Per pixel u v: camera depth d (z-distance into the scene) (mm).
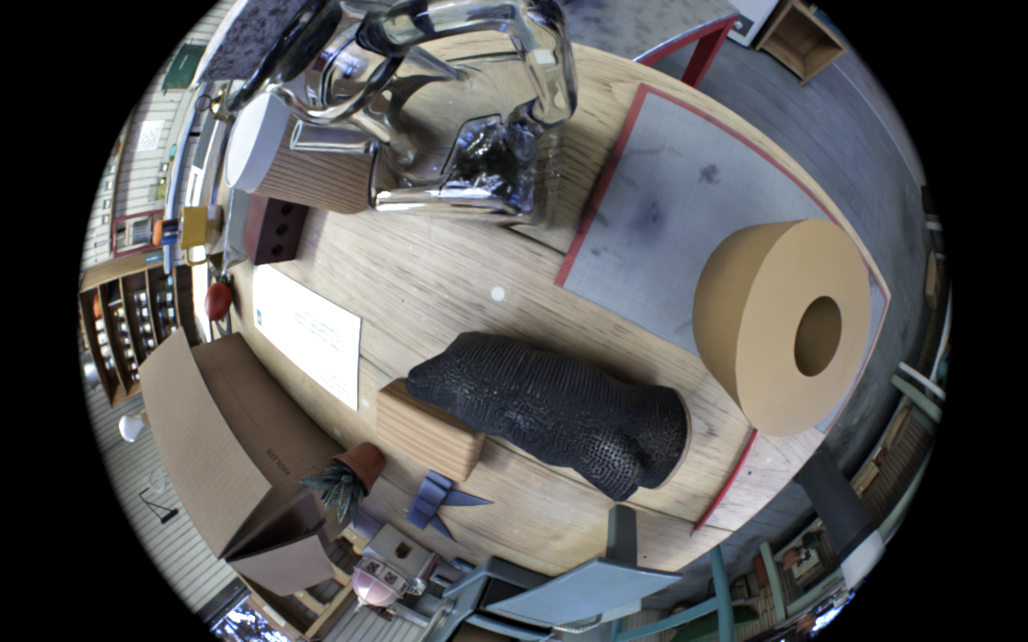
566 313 169
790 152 579
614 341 165
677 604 1295
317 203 152
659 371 161
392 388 197
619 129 132
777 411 87
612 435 110
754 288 82
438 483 230
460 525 256
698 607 208
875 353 545
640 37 216
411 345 206
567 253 156
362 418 249
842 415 687
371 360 223
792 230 70
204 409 154
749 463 154
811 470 700
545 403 117
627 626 1241
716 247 132
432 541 287
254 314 280
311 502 215
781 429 87
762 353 85
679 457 101
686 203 131
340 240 203
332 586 965
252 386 261
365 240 196
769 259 77
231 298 291
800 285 73
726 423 154
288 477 197
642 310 154
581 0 211
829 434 733
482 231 170
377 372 224
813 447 130
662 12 183
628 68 117
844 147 403
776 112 540
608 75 122
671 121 119
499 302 179
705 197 126
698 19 166
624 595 124
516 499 219
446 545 280
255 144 75
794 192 102
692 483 171
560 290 167
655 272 146
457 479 187
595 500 198
